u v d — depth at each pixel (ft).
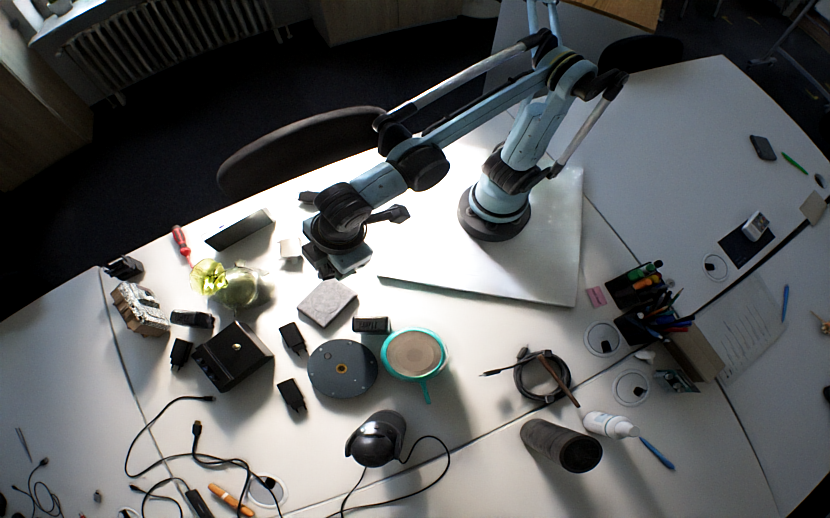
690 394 2.368
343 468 2.225
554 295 2.647
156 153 6.002
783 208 3.082
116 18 4.658
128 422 2.226
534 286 2.669
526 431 2.159
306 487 2.161
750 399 2.408
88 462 2.055
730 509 1.980
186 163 5.906
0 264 5.095
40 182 5.807
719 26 8.408
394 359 2.426
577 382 2.467
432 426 2.350
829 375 2.441
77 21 4.387
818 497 3.684
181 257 2.755
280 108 6.363
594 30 4.292
